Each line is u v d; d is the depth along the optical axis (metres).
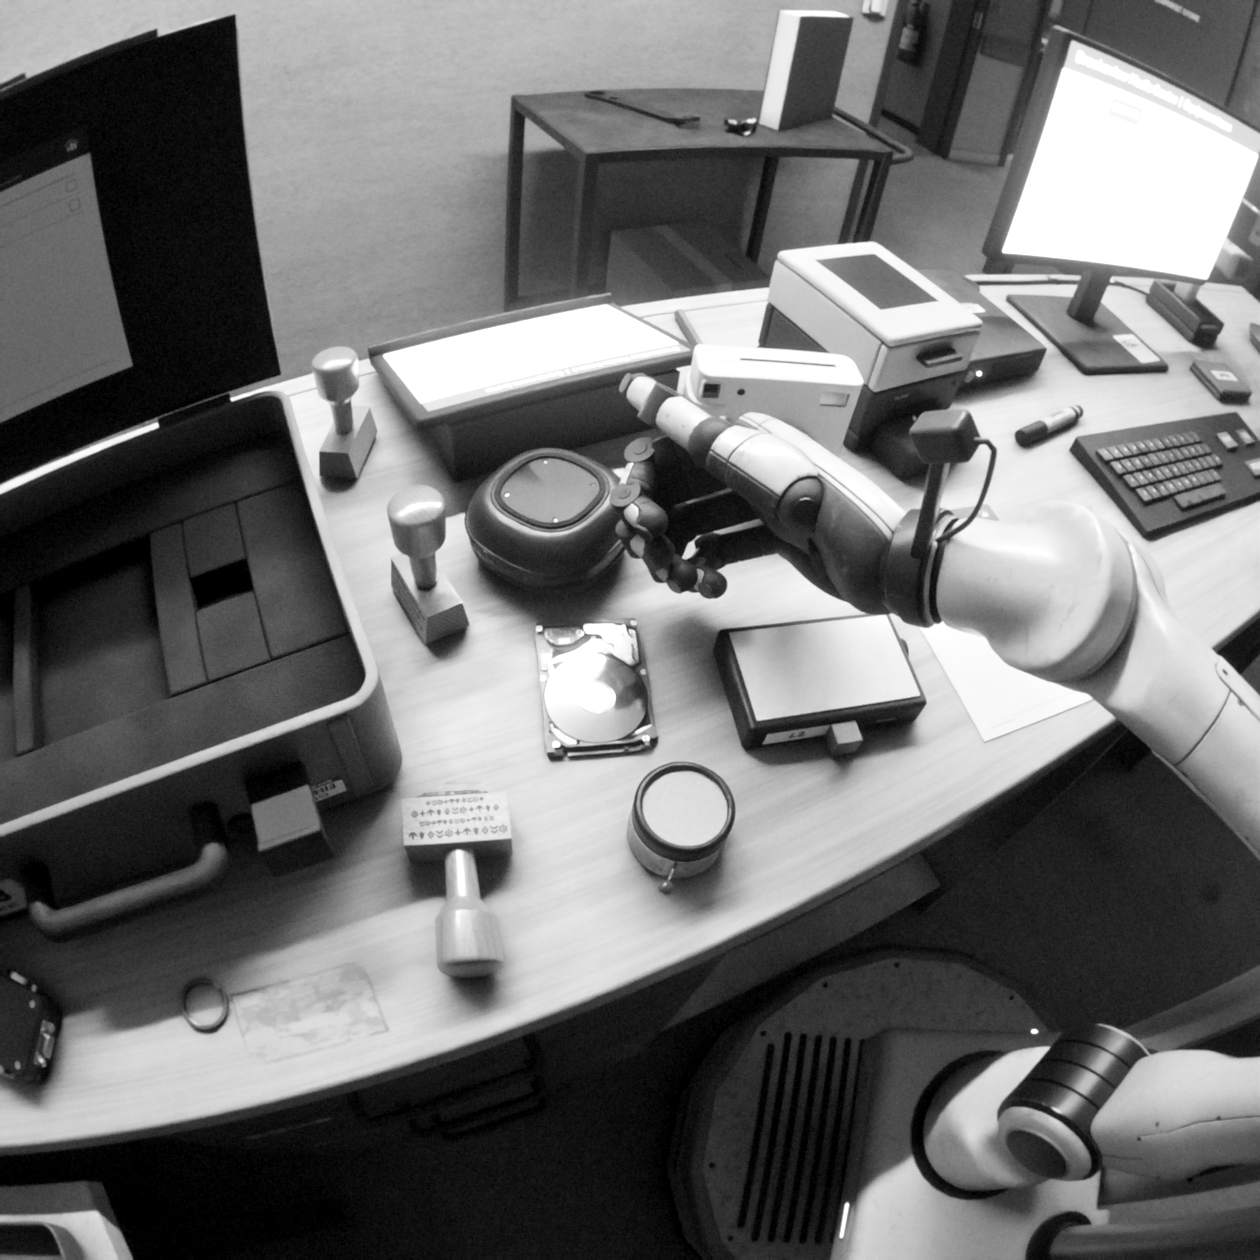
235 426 0.545
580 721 0.519
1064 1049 0.531
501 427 0.622
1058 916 1.409
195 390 0.515
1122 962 1.347
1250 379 1.022
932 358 0.646
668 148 1.422
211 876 0.371
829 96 1.643
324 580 0.487
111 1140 0.328
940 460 0.324
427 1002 0.407
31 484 0.470
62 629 0.462
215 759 0.372
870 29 1.796
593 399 0.646
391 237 1.822
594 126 1.468
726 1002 1.282
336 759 0.425
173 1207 0.903
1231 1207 0.964
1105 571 0.328
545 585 0.551
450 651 0.548
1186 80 1.698
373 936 0.426
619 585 0.596
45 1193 0.312
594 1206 1.043
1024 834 1.518
